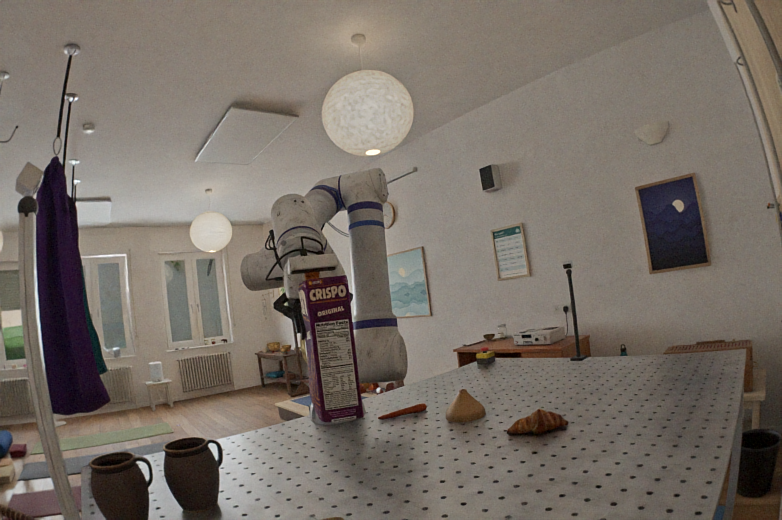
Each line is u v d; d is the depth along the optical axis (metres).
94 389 1.827
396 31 2.371
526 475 0.745
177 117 2.967
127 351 5.835
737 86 1.959
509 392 1.399
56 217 1.753
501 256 3.607
